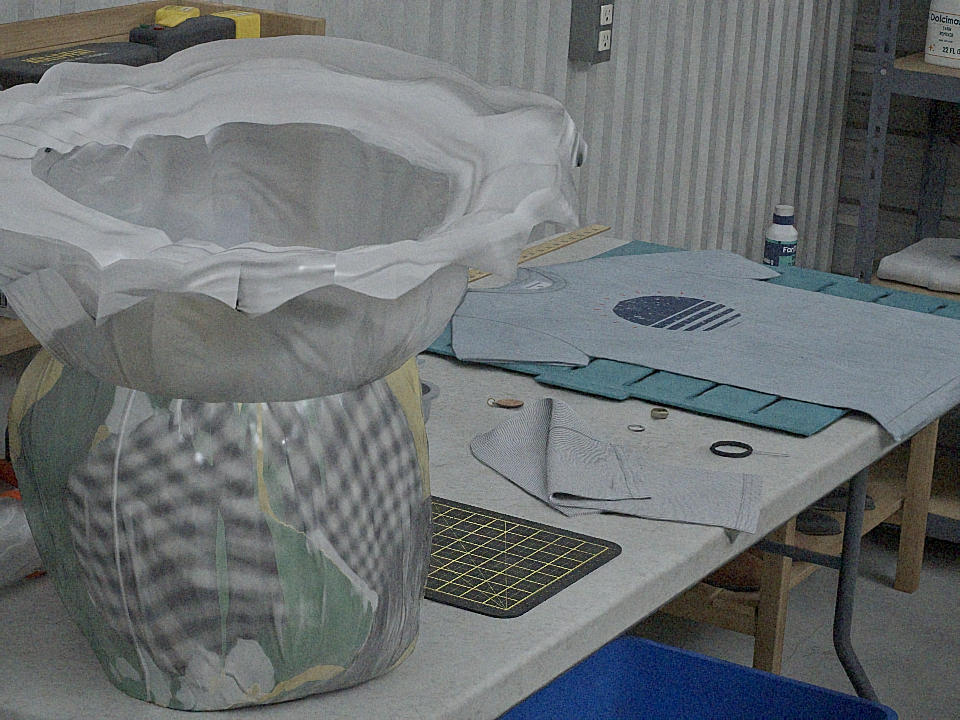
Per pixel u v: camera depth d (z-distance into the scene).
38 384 1.962
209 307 1.839
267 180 2.199
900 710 3.869
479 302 3.218
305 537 1.912
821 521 4.123
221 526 1.894
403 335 1.929
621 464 2.619
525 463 2.626
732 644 4.089
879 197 4.342
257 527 1.896
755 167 4.375
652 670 3.433
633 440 2.738
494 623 2.201
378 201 2.166
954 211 4.665
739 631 3.825
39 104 2.151
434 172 2.062
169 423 1.894
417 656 2.119
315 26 2.635
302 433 1.913
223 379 1.873
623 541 2.424
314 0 3.048
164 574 1.907
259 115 2.163
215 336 1.849
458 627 2.187
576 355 3.002
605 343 3.062
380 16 3.182
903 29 4.636
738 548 2.522
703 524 2.481
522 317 3.154
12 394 2.697
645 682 3.441
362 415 1.958
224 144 2.180
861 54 4.711
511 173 1.973
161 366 1.853
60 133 2.077
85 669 2.051
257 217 2.203
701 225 4.218
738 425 2.814
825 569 4.454
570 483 2.524
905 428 2.865
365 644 1.978
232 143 2.183
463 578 2.294
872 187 4.343
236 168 2.194
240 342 1.848
